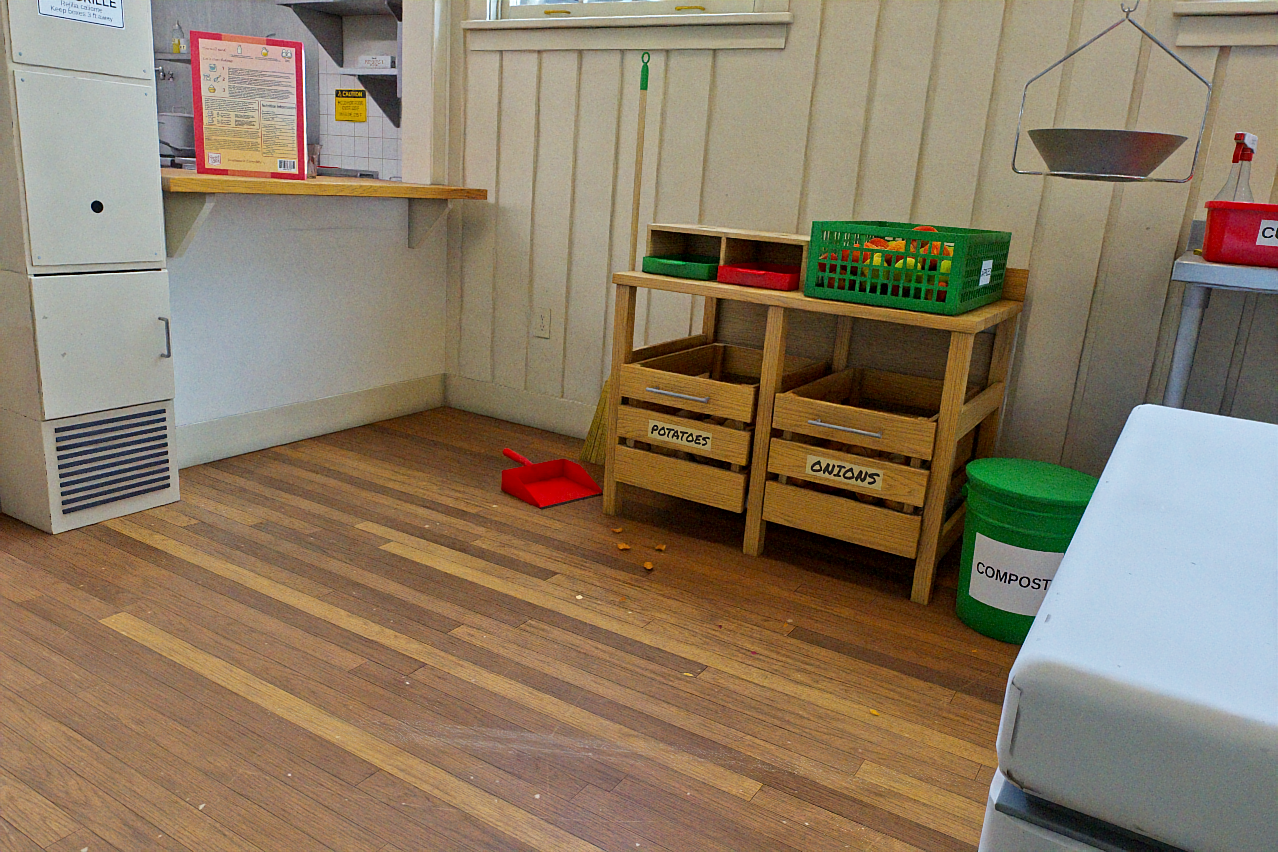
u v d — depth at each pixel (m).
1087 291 2.579
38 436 2.314
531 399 3.657
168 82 6.043
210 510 2.608
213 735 1.613
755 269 2.766
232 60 2.812
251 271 3.015
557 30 3.289
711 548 2.596
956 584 2.473
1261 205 1.803
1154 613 0.352
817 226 2.313
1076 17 2.486
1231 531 0.450
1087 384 2.622
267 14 5.458
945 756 1.706
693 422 2.562
